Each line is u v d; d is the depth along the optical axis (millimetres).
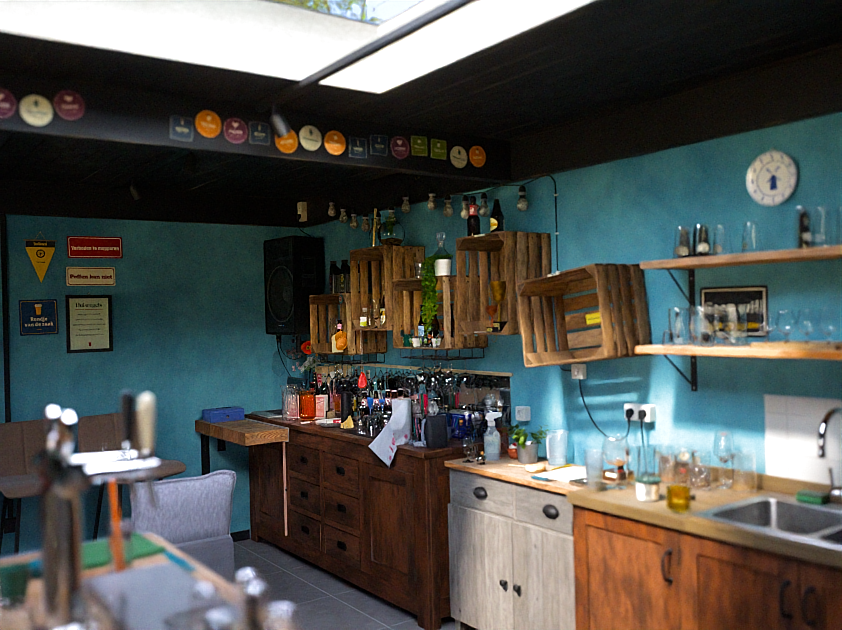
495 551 3801
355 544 4667
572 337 3907
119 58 2733
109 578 1981
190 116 3208
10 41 2544
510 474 3736
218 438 5455
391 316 4770
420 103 3418
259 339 5974
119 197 5351
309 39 3042
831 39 2722
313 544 5090
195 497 3789
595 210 3806
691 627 2734
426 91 3233
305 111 3503
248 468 5910
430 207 4695
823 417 2931
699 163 3341
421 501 4125
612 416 3749
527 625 3633
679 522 2739
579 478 3516
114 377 5366
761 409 3139
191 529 3811
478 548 3904
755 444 3163
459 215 4643
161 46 2715
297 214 6046
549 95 3339
